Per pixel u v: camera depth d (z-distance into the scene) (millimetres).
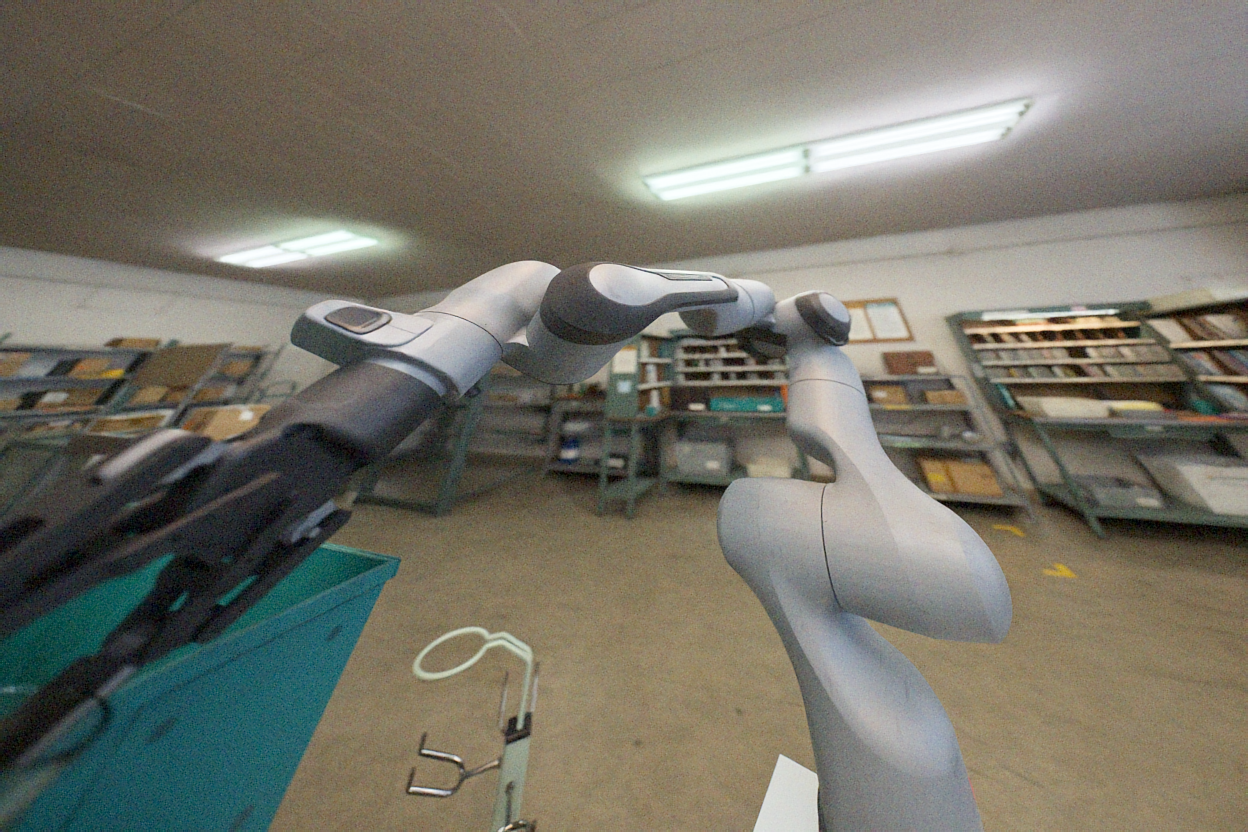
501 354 280
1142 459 2179
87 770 135
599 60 1545
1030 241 3241
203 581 145
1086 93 1806
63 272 3734
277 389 5015
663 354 3321
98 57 1473
